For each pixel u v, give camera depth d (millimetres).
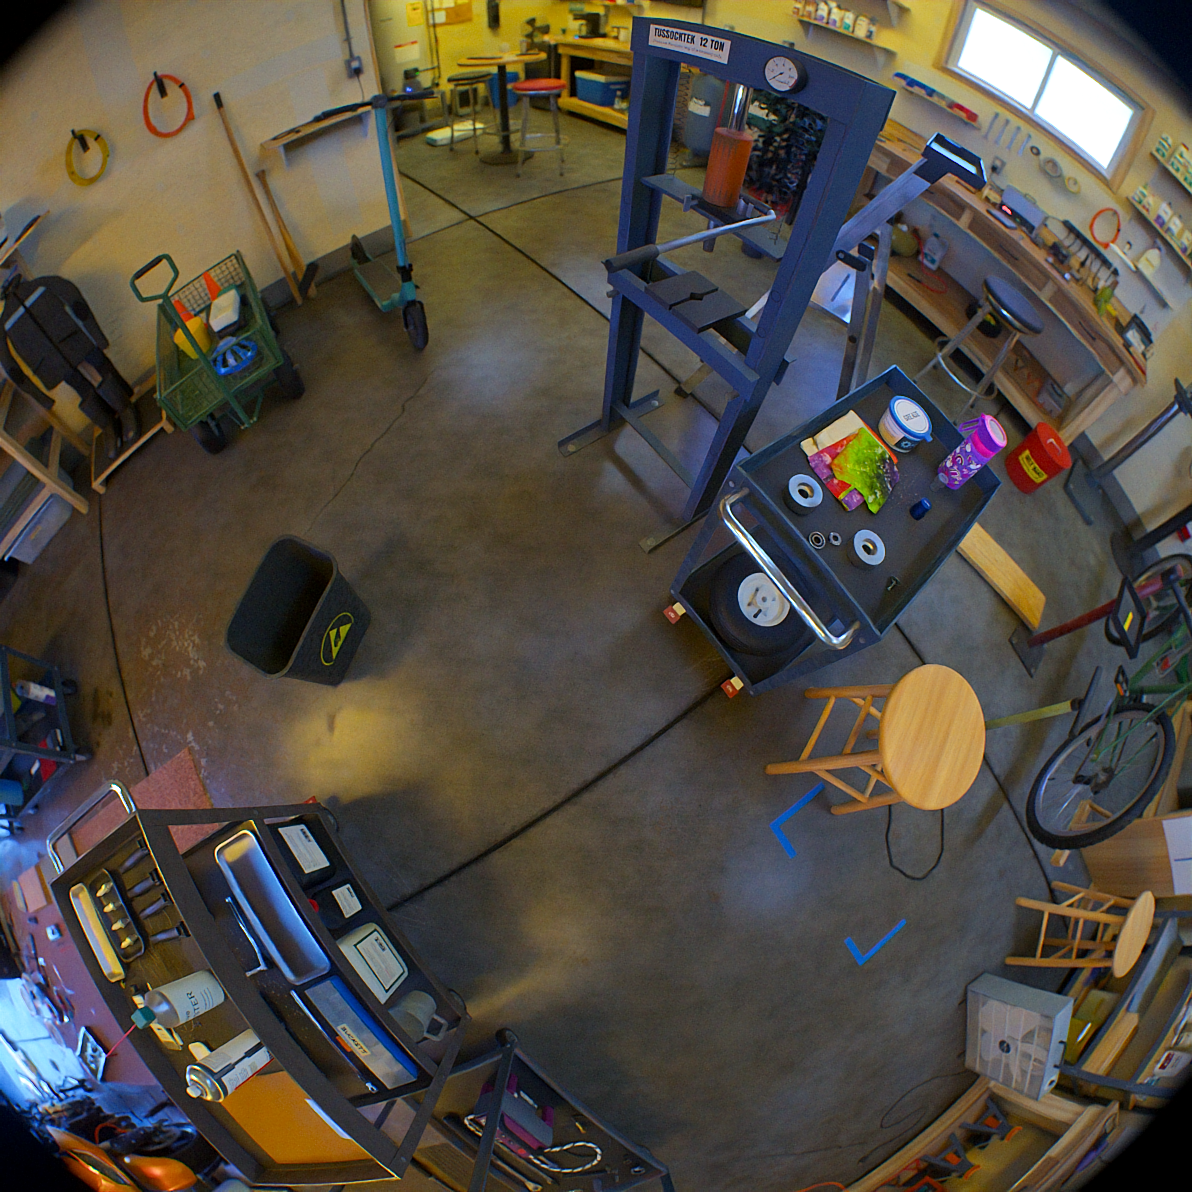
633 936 1191
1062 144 841
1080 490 1830
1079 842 768
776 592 1380
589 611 1545
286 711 1388
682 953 1170
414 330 1894
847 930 1176
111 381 1470
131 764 1255
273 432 1784
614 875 1261
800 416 1872
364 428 1785
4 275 659
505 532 1634
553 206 2463
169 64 552
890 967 1107
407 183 2666
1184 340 867
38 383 1240
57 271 941
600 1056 1027
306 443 1760
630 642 1513
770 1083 957
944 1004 1011
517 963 1149
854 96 369
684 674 1481
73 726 1266
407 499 1671
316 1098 364
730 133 617
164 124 821
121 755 1261
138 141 789
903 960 1112
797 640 1303
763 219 682
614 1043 1047
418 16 1917
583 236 2318
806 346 2045
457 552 1603
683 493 1709
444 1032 917
